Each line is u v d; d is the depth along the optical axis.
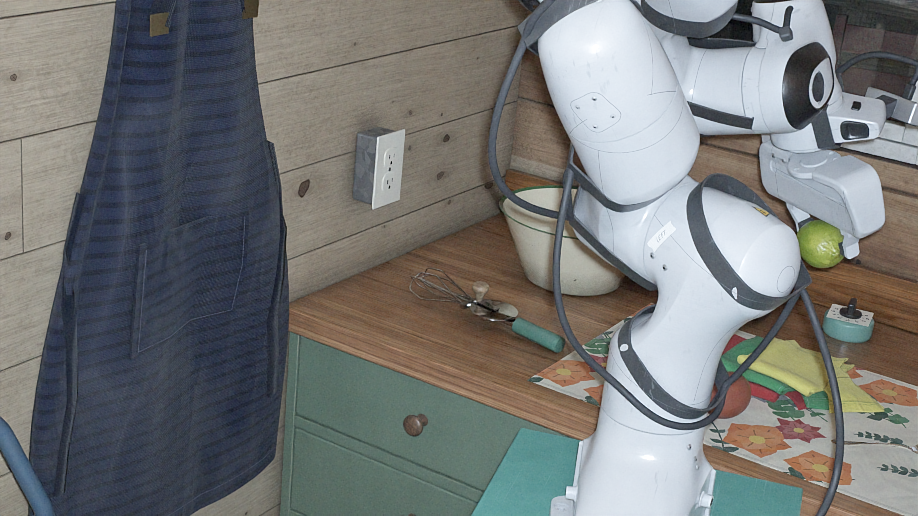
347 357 2.042
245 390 1.950
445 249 2.343
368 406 2.044
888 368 2.047
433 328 2.032
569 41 1.176
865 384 1.984
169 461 1.835
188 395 1.860
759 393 1.900
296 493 2.172
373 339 1.979
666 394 1.380
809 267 2.253
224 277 1.820
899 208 2.169
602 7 1.179
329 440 2.112
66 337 1.599
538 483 1.576
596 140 1.230
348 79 2.054
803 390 1.891
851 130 1.581
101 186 1.589
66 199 1.647
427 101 2.250
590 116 1.209
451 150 2.355
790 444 1.787
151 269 1.670
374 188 2.107
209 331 1.852
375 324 2.026
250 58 1.744
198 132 1.691
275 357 1.967
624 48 1.174
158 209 1.648
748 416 1.852
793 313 2.217
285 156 1.978
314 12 1.945
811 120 1.511
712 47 1.568
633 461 1.413
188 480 1.906
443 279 2.215
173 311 1.744
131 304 1.661
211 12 1.636
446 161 2.351
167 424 1.808
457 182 2.400
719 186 1.370
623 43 1.172
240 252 1.820
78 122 1.630
